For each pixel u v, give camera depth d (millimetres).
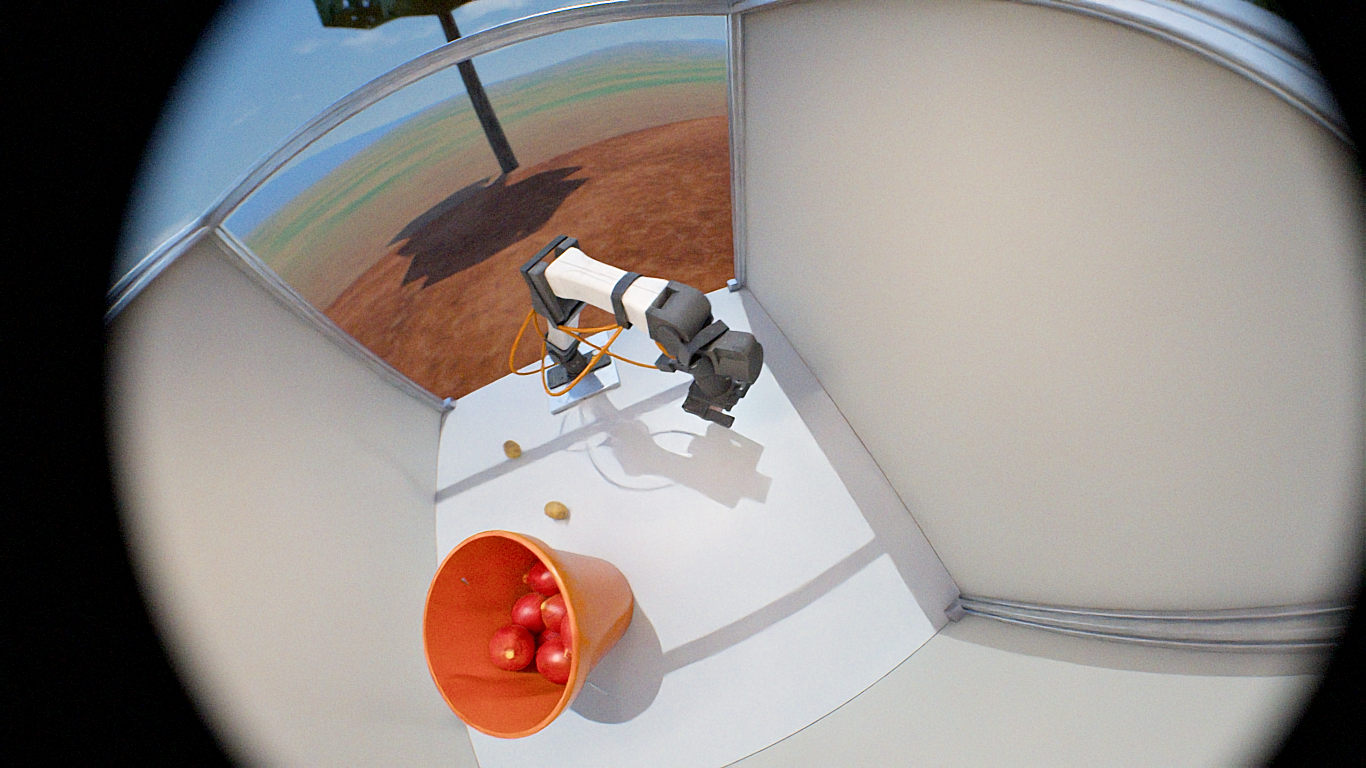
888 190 313
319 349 297
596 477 589
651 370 749
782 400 703
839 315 537
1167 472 122
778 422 671
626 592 433
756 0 265
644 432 653
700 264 2344
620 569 486
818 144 376
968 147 201
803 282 607
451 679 179
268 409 174
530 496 553
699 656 404
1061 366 204
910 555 499
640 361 766
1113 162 105
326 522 229
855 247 418
